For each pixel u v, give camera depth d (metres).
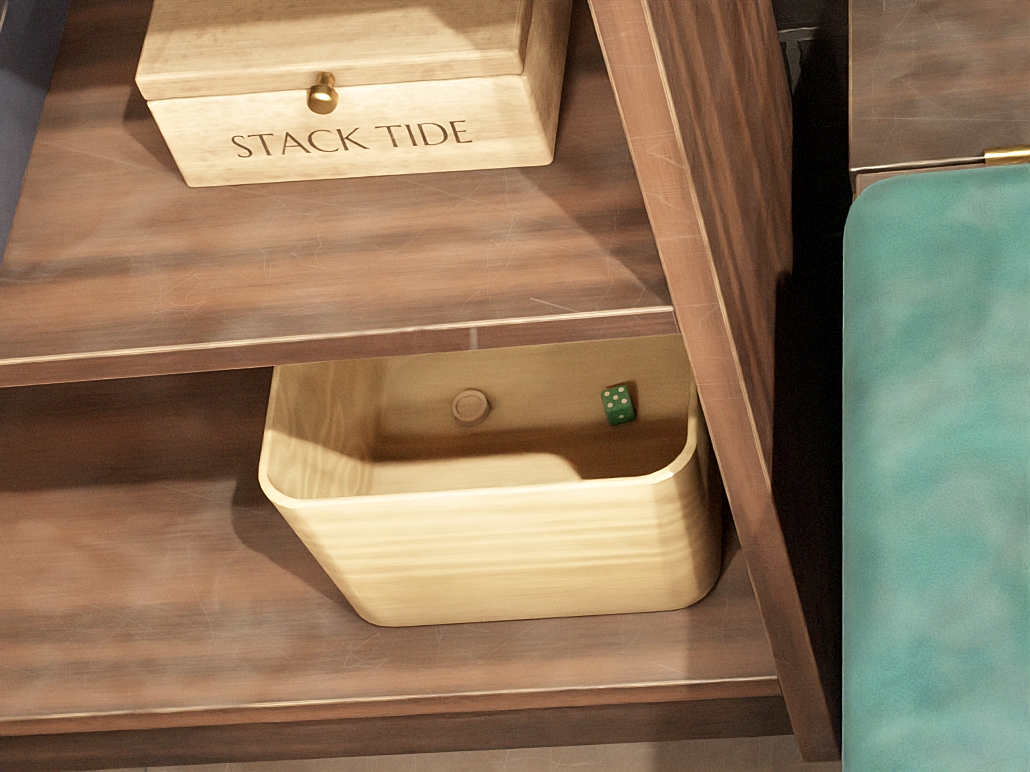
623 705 1.665
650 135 1.197
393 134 1.363
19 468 1.799
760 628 1.618
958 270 1.283
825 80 1.643
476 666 1.641
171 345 1.355
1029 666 1.156
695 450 1.507
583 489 1.505
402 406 1.758
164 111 1.363
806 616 1.541
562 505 1.522
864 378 1.265
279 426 1.581
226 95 1.353
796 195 1.636
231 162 1.392
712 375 1.343
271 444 1.566
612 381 1.737
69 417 1.816
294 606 1.692
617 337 1.328
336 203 1.388
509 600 1.626
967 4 1.493
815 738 1.647
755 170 1.449
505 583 1.607
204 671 1.678
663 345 1.745
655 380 1.730
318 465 1.637
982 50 1.471
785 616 1.530
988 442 1.225
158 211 1.409
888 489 1.222
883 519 1.214
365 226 1.375
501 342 1.336
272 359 1.357
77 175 1.435
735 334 1.328
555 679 1.625
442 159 1.376
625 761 1.699
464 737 1.709
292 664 1.668
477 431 1.735
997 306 1.267
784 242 1.558
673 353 1.740
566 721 1.686
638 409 1.720
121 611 1.716
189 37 1.355
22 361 1.369
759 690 1.609
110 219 1.412
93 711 1.677
